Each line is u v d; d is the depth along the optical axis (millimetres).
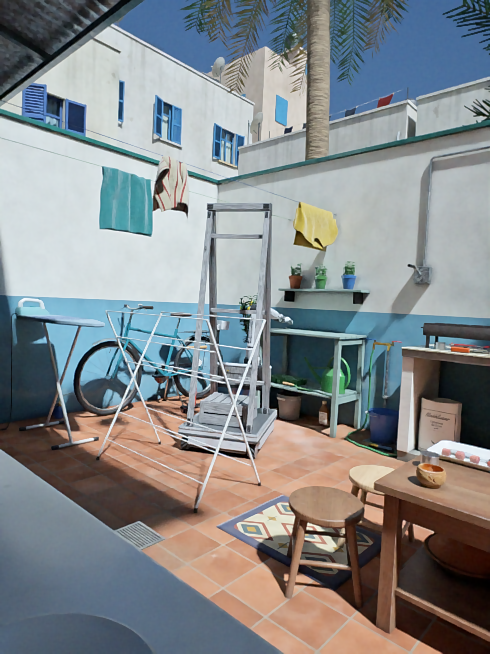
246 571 1688
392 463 2948
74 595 263
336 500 1656
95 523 348
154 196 2571
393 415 3319
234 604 1501
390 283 3594
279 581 1637
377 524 2104
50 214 3611
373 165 3691
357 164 3791
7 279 3403
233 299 4800
